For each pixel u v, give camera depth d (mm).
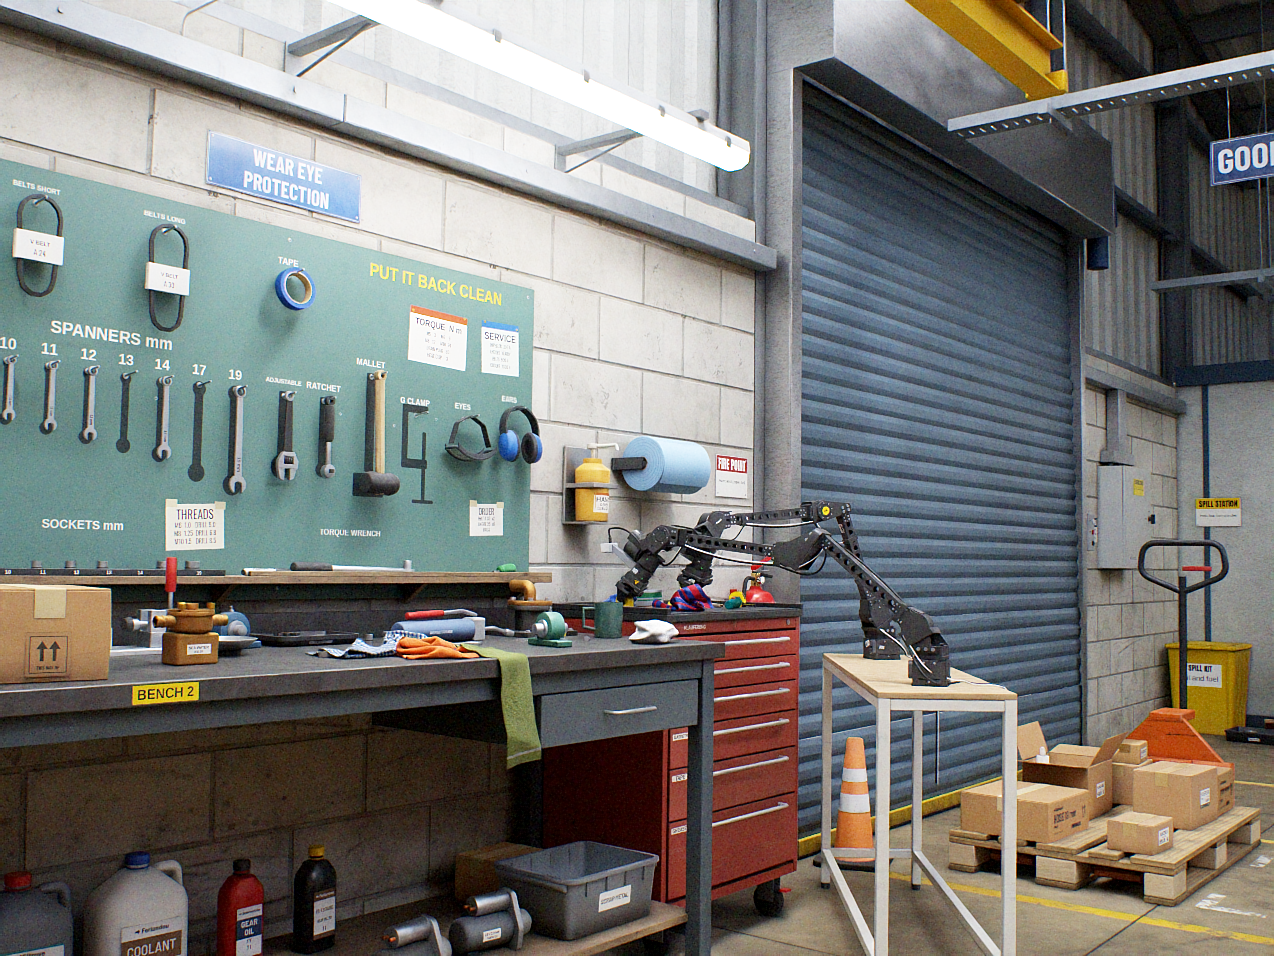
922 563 5588
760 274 4779
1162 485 8651
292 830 3084
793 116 4773
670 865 3440
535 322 3808
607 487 3848
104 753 2709
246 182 3027
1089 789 4717
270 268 3055
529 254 3796
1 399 2539
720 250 4453
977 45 3328
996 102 5839
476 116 3645
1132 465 7882
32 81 2624
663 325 4299
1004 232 6542
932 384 5776
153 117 2845
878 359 5375
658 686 3093
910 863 4622
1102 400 7725
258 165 3055
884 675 3505
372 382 3291
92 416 2665
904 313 5601
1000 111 5154
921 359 5691
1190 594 8812
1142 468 8304
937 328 5856
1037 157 6215
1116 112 8743
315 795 3136
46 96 2648
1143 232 9086
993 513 6231
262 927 2745
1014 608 6382
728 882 3681
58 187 2643
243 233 2998
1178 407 8736
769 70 4848
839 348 5121
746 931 3745
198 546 2881
